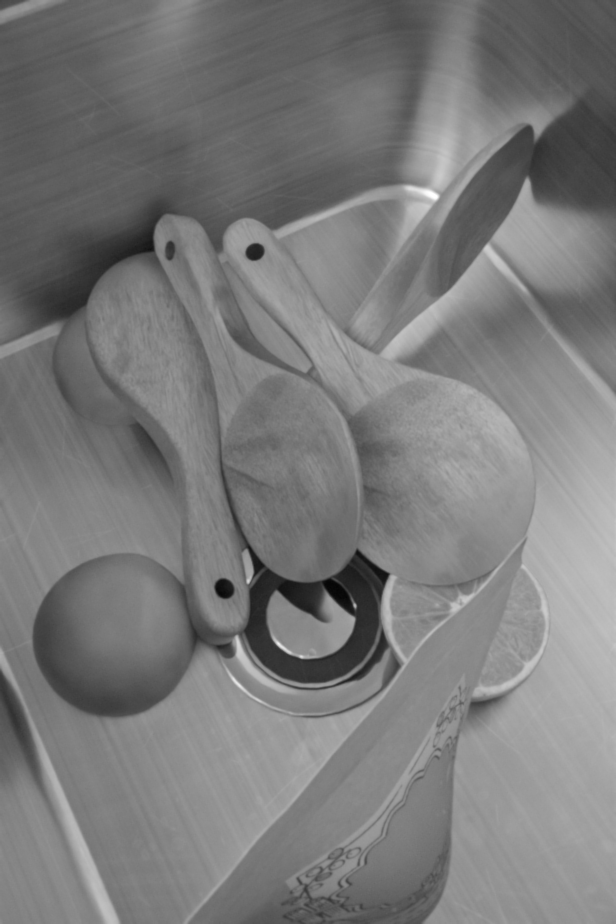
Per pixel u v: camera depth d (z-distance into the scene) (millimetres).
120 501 480
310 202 559
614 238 463
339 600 454
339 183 559
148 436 497
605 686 439
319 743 426
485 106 508
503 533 426
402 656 412
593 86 434
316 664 442
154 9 420
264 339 526
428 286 481
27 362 517
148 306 488
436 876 344
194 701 434
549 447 496
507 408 507
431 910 374
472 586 428
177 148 482
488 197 492
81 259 504
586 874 402
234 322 468
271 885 265
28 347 522
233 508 467
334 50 486
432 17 488
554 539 472
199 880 400
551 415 505
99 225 493
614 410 507
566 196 481
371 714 246
